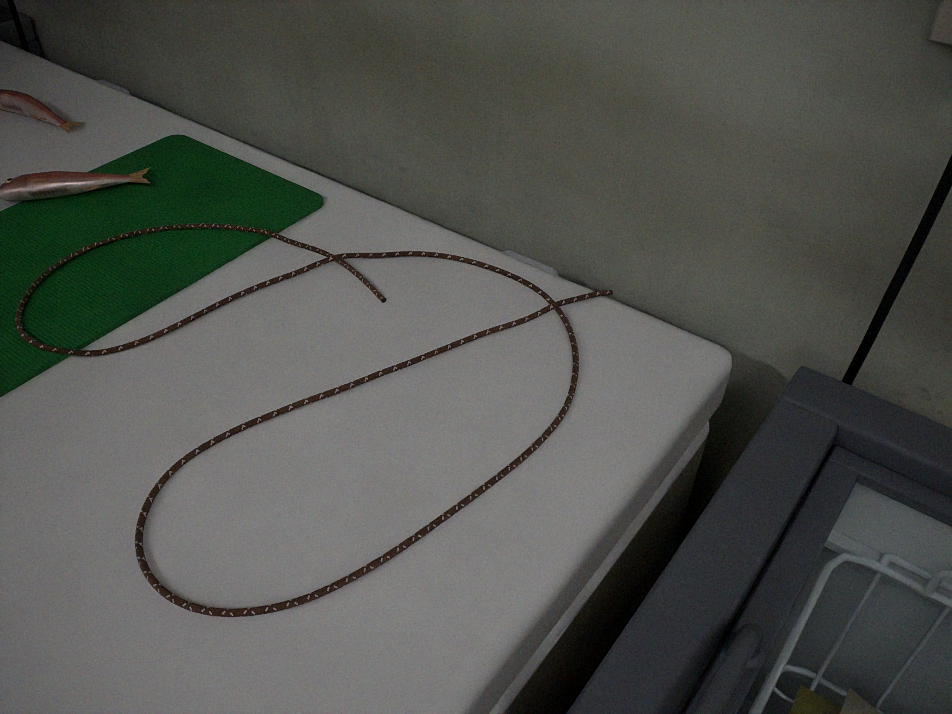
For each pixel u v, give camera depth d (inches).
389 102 30.98
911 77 19.80
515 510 19.03
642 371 22.66
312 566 17.81
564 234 29.21
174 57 37.78
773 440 20.89
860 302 23.73
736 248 25.29
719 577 17.82
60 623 16.66
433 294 25.14
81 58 42.86
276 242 27.15
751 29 21.52
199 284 25.37
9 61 38.35
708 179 24.62
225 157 31.13
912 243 20.35
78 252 26.05
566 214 28.67
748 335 26.72
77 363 22.58
